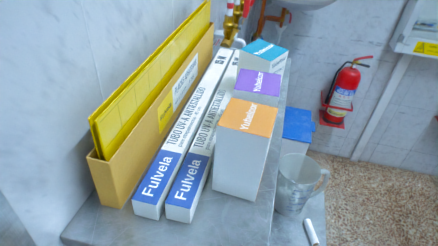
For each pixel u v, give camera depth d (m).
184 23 0.513
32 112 0.261
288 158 1.767
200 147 0.421
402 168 2.432
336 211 2.054
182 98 0.533
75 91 0.313
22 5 0.230
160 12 0.485
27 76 0.248
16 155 0.253
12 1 0.221
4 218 0.252
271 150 0.475
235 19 0.907
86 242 0.333
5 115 0.235
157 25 0.484
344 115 2.072
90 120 0.293
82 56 0.313
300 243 0.857
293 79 2.159
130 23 0.397
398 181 2.322
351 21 1.830
